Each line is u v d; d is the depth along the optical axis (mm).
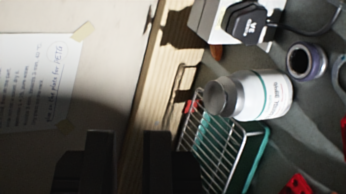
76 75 837
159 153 142
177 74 908
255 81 730
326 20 712
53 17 769
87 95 865
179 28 863
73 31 797
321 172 734
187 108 913
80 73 839
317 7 722
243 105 724
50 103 834
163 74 893
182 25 863
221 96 719
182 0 839
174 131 969
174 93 925
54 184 138
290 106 772
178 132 975
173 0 831
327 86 718
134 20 841
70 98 848
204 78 915
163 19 839
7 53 755
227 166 880
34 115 830
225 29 713
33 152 866
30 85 801
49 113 842
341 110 702
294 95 764
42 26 768
